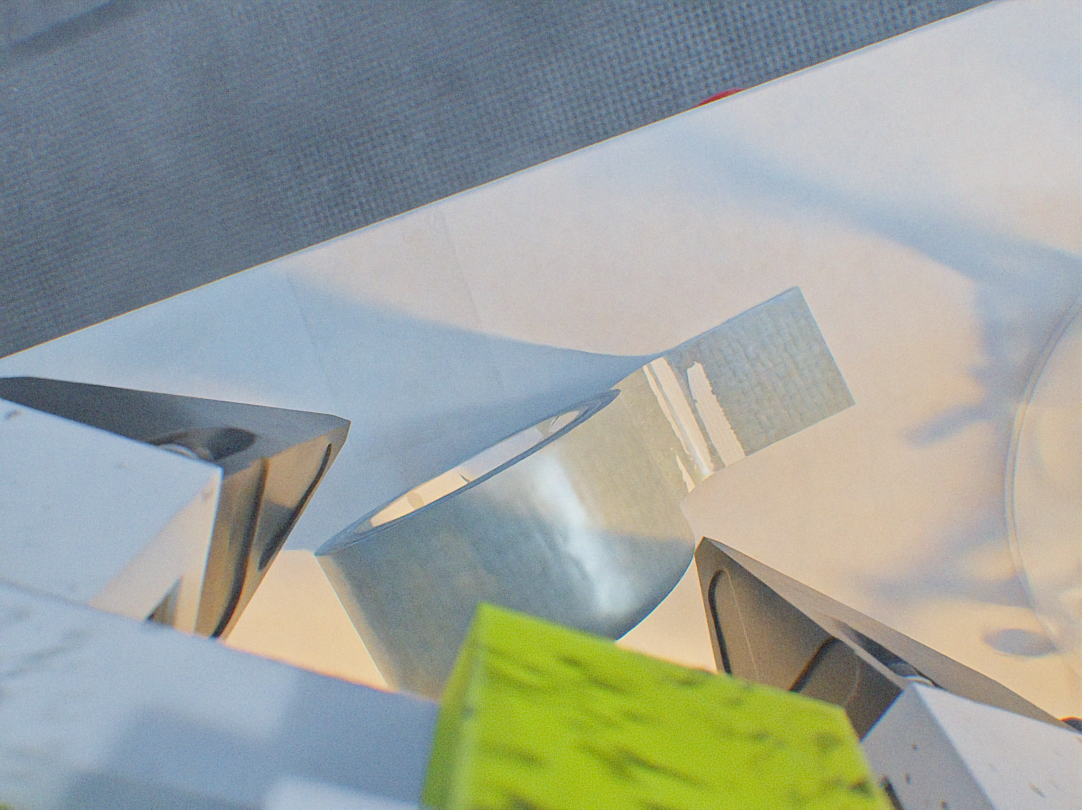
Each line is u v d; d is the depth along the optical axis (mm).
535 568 105
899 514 172
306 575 190
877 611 175
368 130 1158
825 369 169
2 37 1212
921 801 66
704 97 1100
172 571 58
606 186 169
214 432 82
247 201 1196
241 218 1198
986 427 167
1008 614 172
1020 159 159
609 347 174
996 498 169
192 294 183
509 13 1113
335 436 115
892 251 164
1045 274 162
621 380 162
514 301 175
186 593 64
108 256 1234
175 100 1184
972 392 167
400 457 183
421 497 162
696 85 1101
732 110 164
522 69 1124
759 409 172
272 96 1167
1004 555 171
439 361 179
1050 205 160
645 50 1099
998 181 160
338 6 1138
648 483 123
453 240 174
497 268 174
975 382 166
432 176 1158
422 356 179
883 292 166
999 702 82
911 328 166
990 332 165
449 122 1146
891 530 173
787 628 97
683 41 1095
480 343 177
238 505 74
